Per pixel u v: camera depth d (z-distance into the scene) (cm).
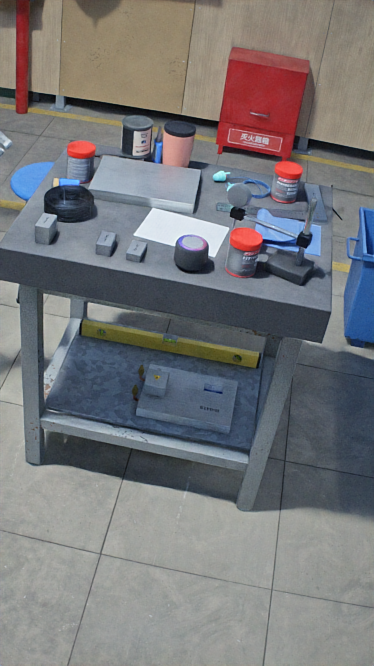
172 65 405.6
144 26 394.0
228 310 173.3
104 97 425.2
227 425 216.3
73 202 184.2
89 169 199.1
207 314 175.2
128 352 241.2
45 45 410.7
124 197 193.8
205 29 389.1
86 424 216.9
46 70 420.5
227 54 395.9
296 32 380.8
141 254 174.5
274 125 392.8
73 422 216.9
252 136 399.6
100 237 176.1
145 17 390.7
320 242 190.2
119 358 238.6
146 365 237.4
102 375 231.7
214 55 397.6
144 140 206.7
